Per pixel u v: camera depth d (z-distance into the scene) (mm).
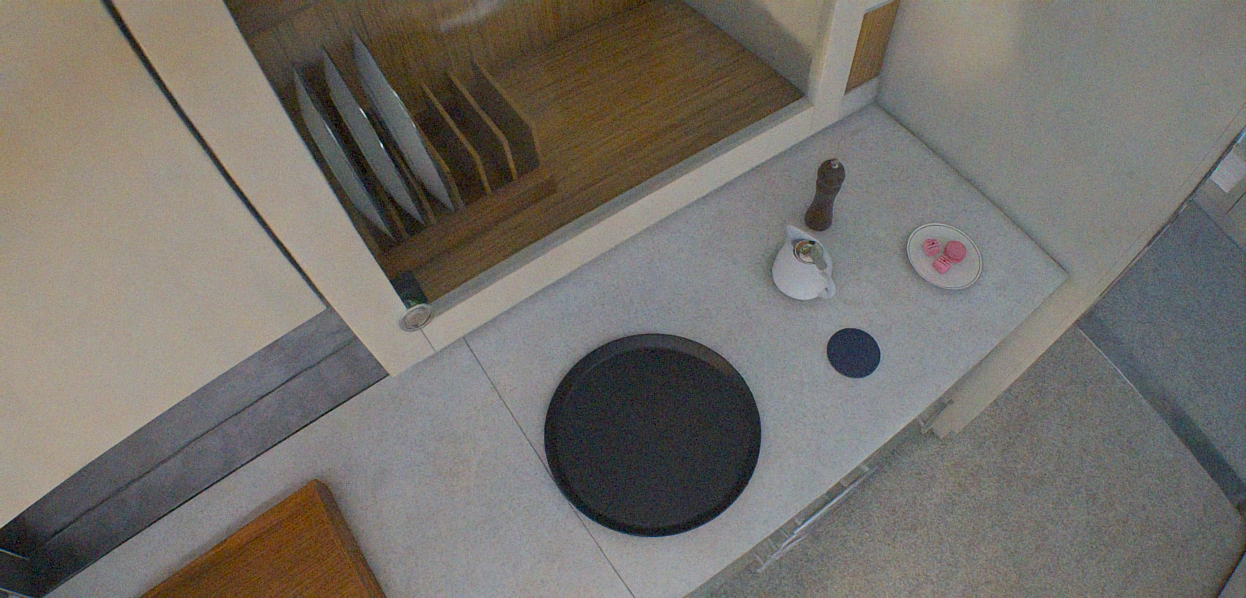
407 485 1078
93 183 302
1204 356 2079
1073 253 1197
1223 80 740
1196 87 790
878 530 1876
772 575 1831
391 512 1055
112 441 441
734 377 1138
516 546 1022
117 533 1030
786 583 1817
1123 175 1002
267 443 1121
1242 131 769
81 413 401
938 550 1831
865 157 1399
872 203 1335
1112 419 1991
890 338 1178
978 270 1227
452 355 1199
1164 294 2226
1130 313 2193
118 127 292
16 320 317
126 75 276
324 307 498
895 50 1339
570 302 1245
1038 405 2039
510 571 1002
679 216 1335
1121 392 2037
